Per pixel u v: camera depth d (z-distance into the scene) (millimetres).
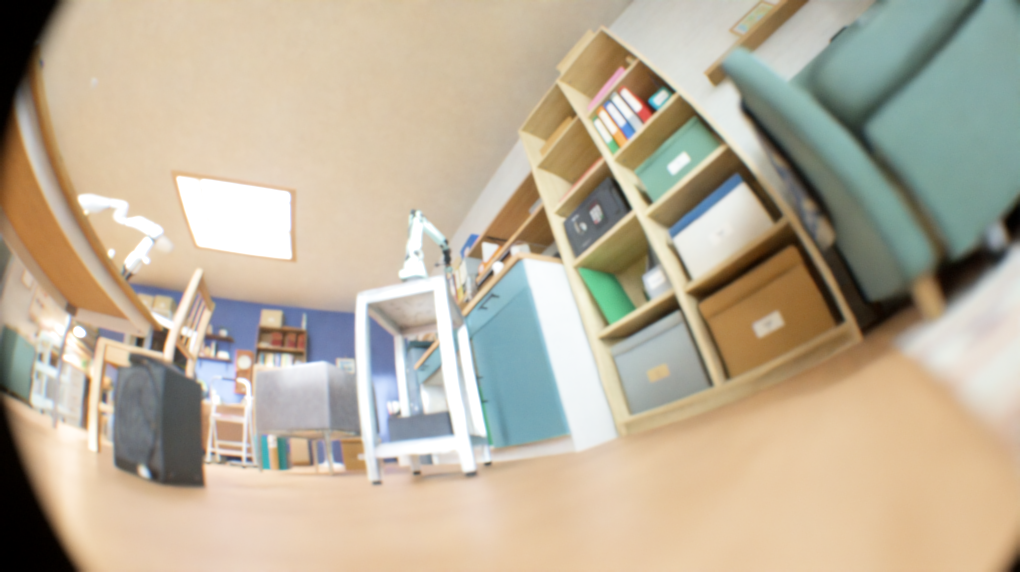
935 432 63
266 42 1229
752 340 798
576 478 480
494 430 1378
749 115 595
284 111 1749
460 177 3002
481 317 1593
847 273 751
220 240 2572
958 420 51
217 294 3161
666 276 1082
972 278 184
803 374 594
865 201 272
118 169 1003
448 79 2076
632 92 1399
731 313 866
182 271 2491
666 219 1214
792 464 168
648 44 1643
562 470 622
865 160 268
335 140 2180
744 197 869
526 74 2210
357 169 2520
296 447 2842
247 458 2465
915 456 64
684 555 116
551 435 1064
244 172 1993
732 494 174
